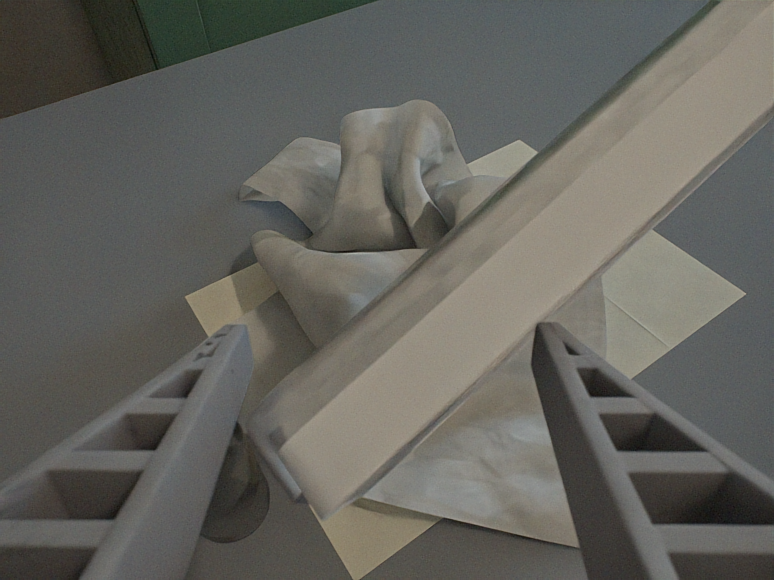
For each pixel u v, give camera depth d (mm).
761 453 290
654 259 379
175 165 461
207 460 84
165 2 633
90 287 376
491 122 489
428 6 642
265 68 560
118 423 80
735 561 58
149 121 503
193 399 84
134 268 386
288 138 481
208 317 356
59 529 62
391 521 272
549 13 623
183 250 396
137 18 648
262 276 378
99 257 394
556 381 88
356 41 592
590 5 634
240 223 413
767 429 298
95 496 73
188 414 80
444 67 552
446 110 503
